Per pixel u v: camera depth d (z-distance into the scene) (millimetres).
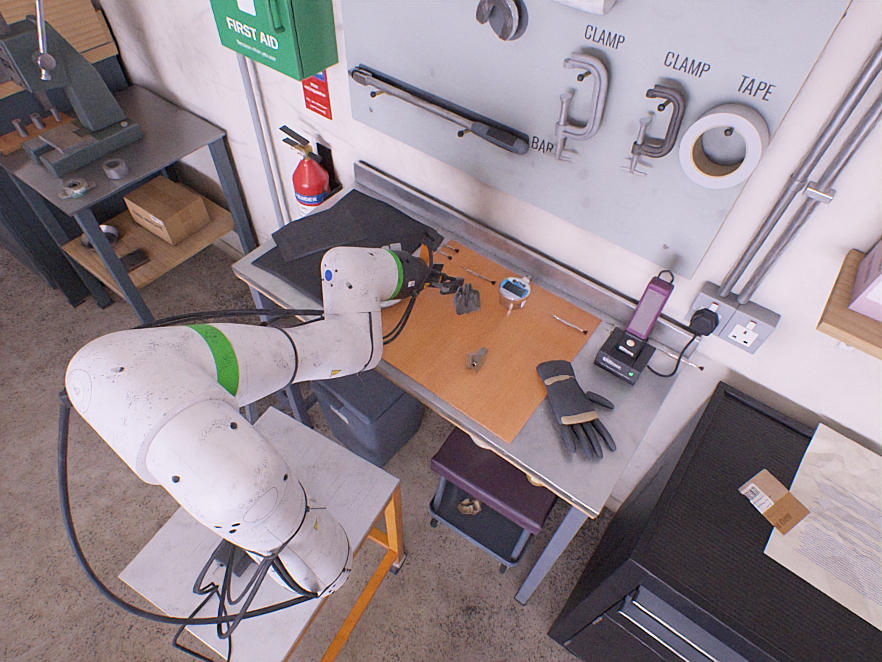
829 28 699
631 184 1010
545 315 1254
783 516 978
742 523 971
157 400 555
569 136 983
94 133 1721
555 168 1091
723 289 1040
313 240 1377
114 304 2337
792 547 947
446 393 1113
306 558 740
